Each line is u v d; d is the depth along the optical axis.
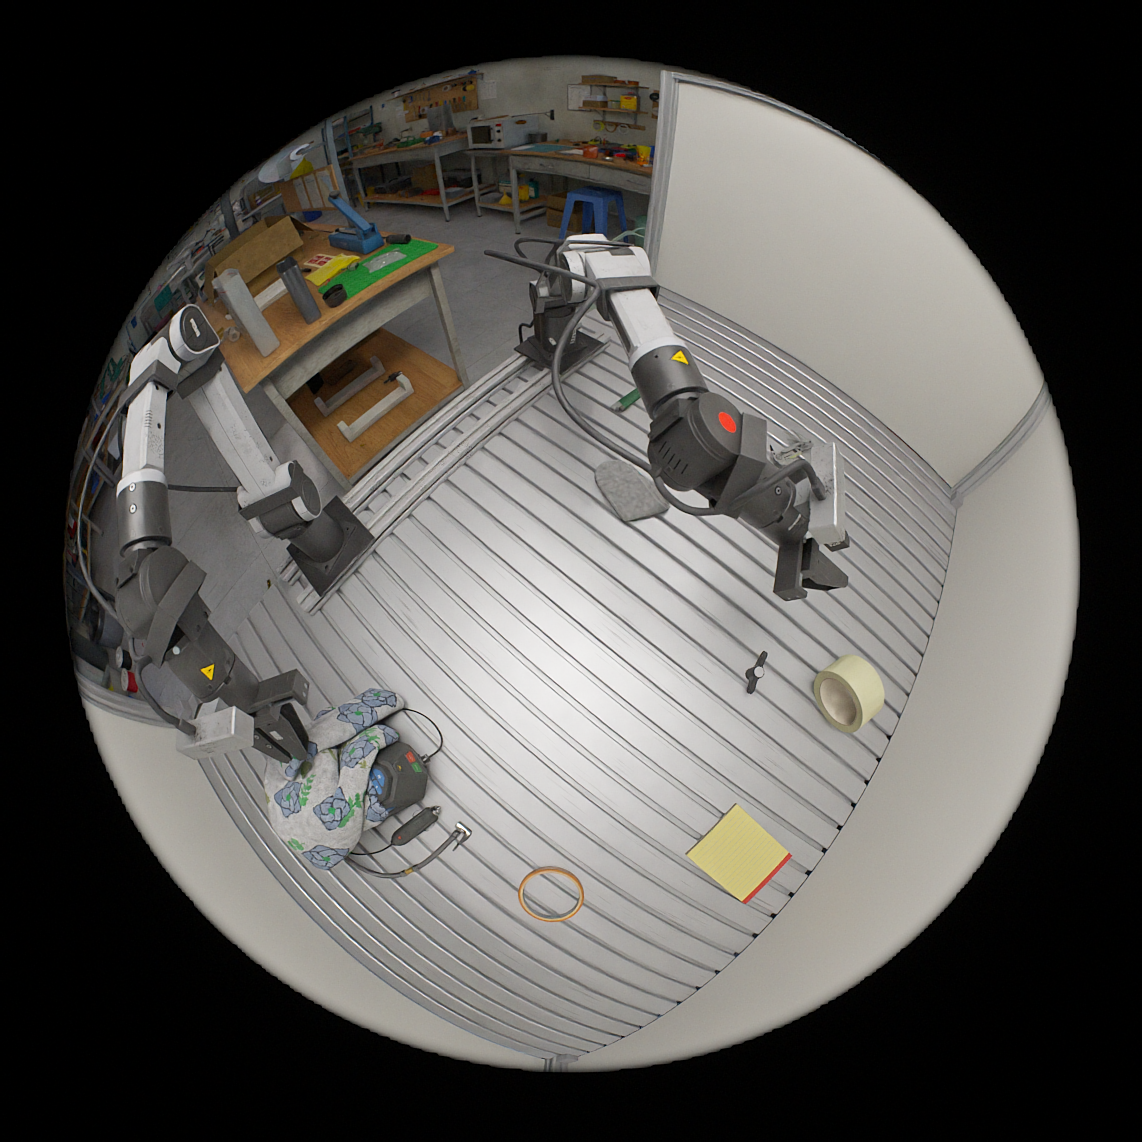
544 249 2.238
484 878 0.431
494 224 2.465
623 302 0.326
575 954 0.392
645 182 1.482
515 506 0.647
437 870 0.432
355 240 0.872
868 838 0.366
